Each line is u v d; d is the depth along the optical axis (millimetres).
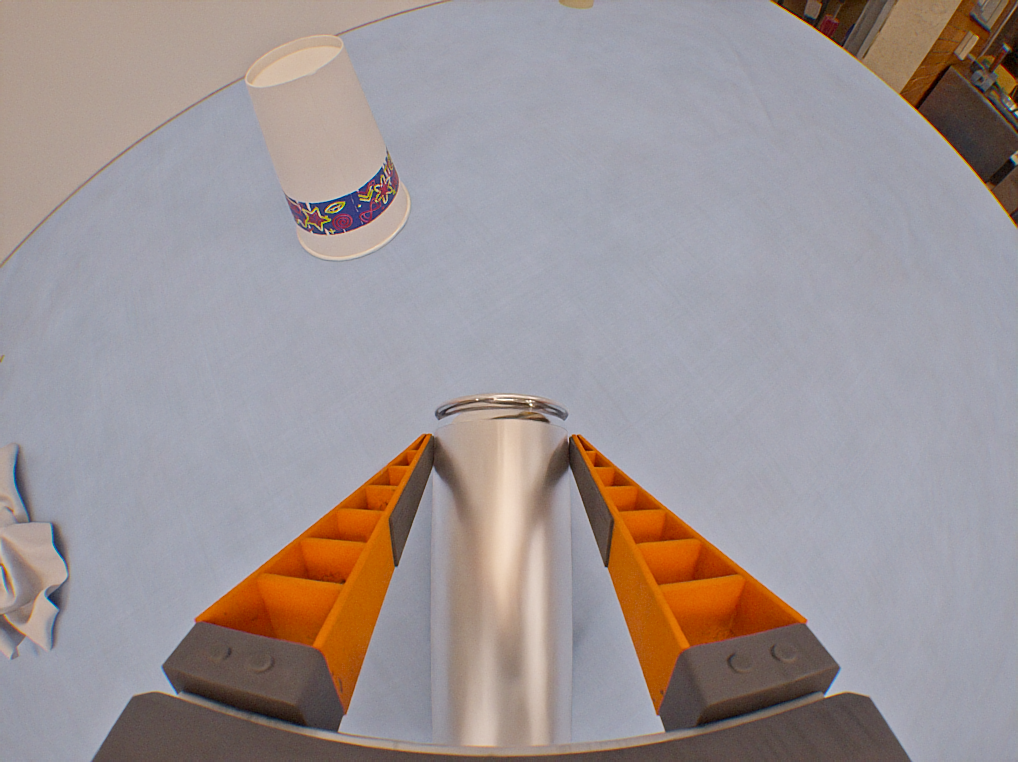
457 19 370
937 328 248
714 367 227
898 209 296
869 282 258
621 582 94
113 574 171
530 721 119
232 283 240
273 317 232
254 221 259
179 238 255
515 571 137
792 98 347
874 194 299
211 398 213
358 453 206
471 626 131
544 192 269
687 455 210
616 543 101
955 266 278
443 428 164
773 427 216
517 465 149
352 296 237
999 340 251
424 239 252
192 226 259
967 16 450
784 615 62
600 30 368
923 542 189
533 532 143
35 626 131
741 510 200
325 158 181
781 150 306
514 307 237
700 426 215
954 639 161
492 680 123
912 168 331
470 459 151
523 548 140
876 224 284
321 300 236
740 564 190
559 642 136
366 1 345
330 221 217
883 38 619
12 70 138
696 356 229
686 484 204
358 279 241
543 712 122
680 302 242
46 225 272
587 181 274
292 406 213
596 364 226
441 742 122
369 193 215
